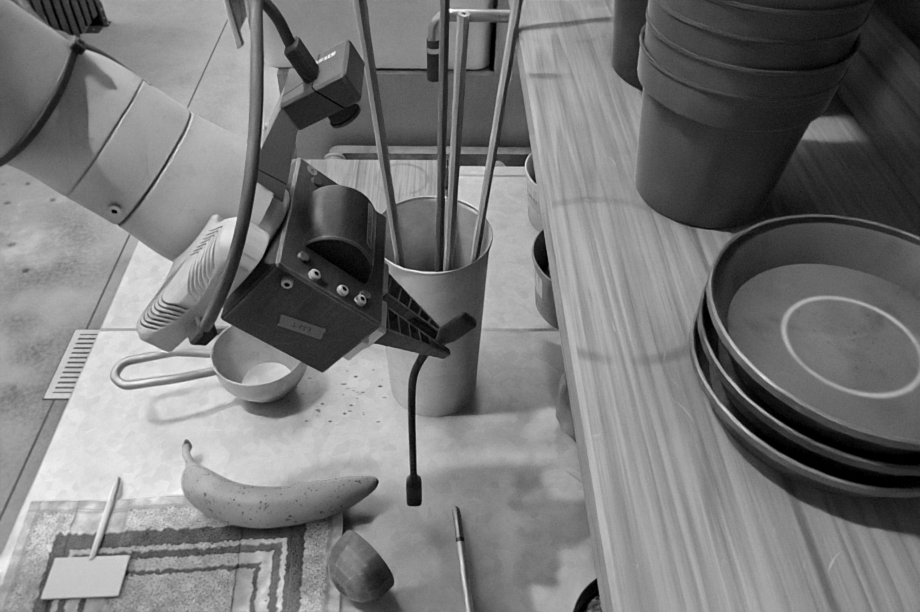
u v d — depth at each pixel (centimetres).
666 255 35.1
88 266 212.7
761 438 27.4
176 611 58.3
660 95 32.8
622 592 23.6
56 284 207.2
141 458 68.5
